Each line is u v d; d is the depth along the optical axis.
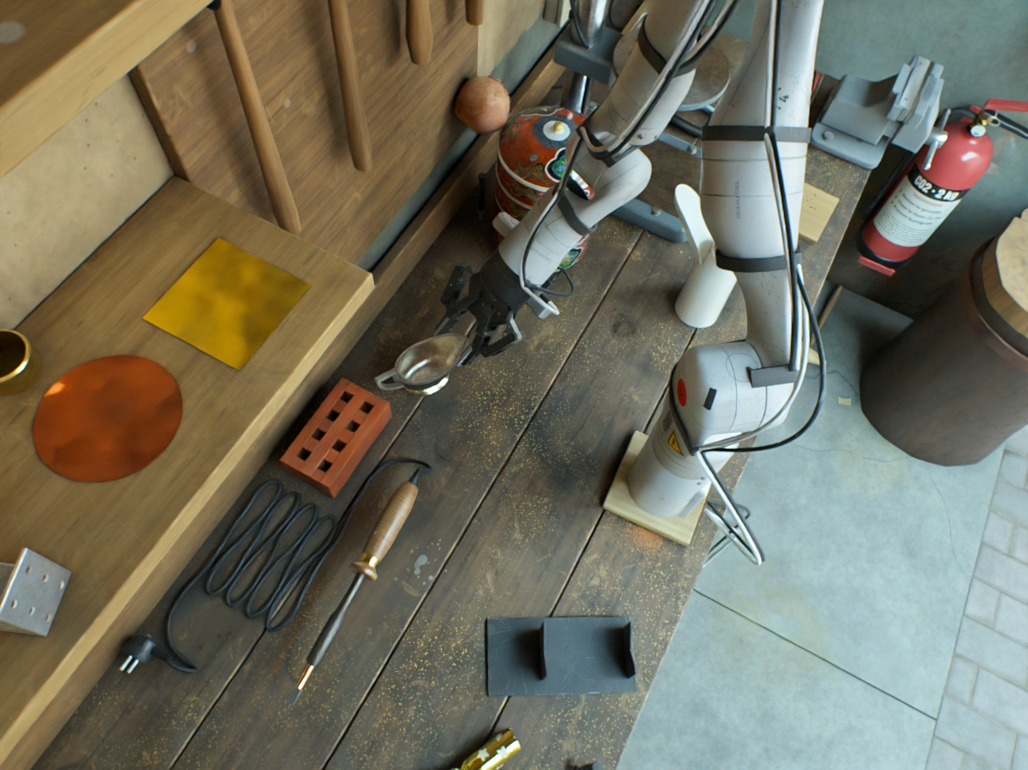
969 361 1.732
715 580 1.859
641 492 0.973
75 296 0.581
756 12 0.676
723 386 0.723
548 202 0.908
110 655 0.875
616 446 1.061
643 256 1.217
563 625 0.940
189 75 0.583
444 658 0.917
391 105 0.888
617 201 0.880
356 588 0.892
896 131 1.320
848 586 1.876
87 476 0.516
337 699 0.887
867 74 1.749
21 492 0.509
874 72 1.737
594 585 0.969
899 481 2.016
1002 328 1.617
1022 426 1.867
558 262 0.953
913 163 1.733
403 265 1.129
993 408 1.792
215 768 0.846
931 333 1.832
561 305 1.162
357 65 0.785
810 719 1.728
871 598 1.866
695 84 1.064
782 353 0.725
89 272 0.592
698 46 0.639
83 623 0.474
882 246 1.900
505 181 1.048
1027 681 1.805
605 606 0.958
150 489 0.516
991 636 1.844
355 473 1.016
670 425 0.820
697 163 1.271
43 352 0.558
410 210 1.122
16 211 0.522
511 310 0.987
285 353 0.571
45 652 0.465
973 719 1.754
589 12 1.055
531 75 1.287
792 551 1.907
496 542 0.986
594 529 1.020
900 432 2.023
